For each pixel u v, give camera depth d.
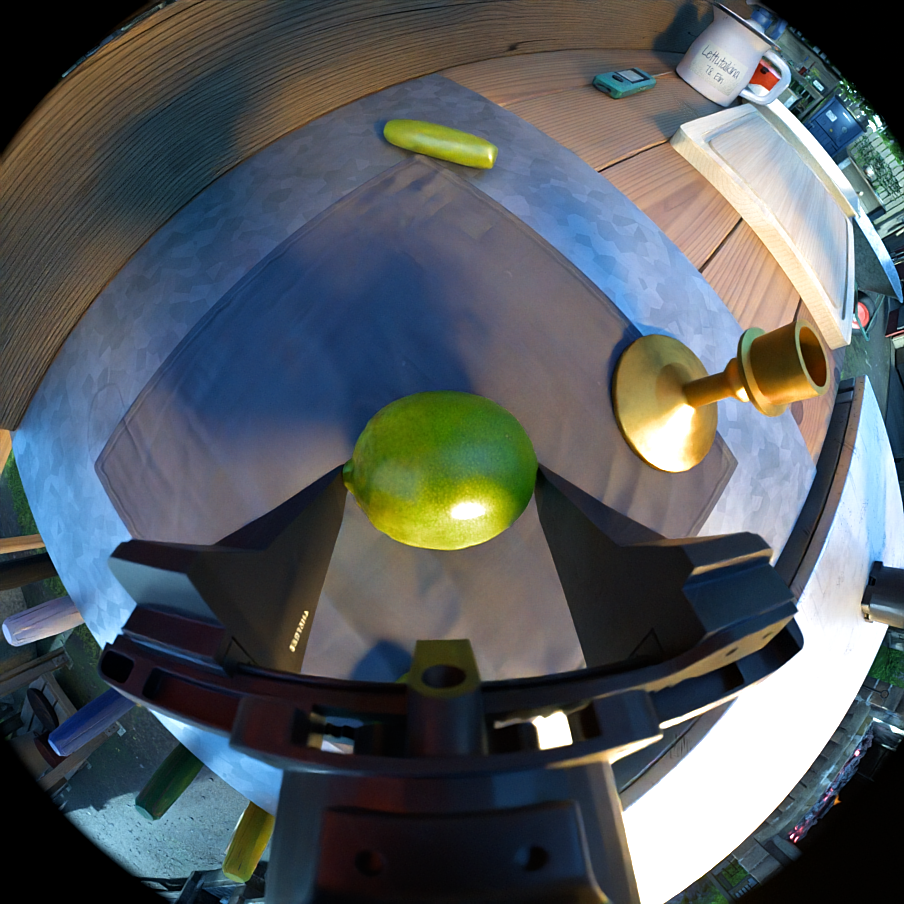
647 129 0.198
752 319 0.184
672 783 0.122
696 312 0.175
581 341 0.163
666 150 0.197
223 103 0.107
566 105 0.190
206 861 0.643
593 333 0.164
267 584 0.070
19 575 0.106
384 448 0.098
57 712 0.513
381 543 0.145
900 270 1.537
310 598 0.092
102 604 0.124
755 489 0.169
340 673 0.137
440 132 0.146
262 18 0.068
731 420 0.171
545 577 0.150
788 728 0.134
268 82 0.114
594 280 0.169
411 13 0.112
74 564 0.123
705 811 0.121
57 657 0.682
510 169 0.172
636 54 0.230
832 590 0.147
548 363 0.160
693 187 0.194
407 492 0.094
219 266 0.150
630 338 0.166
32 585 0.753
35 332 0.105
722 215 0.194
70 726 0.075
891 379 1.495
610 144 0.188
